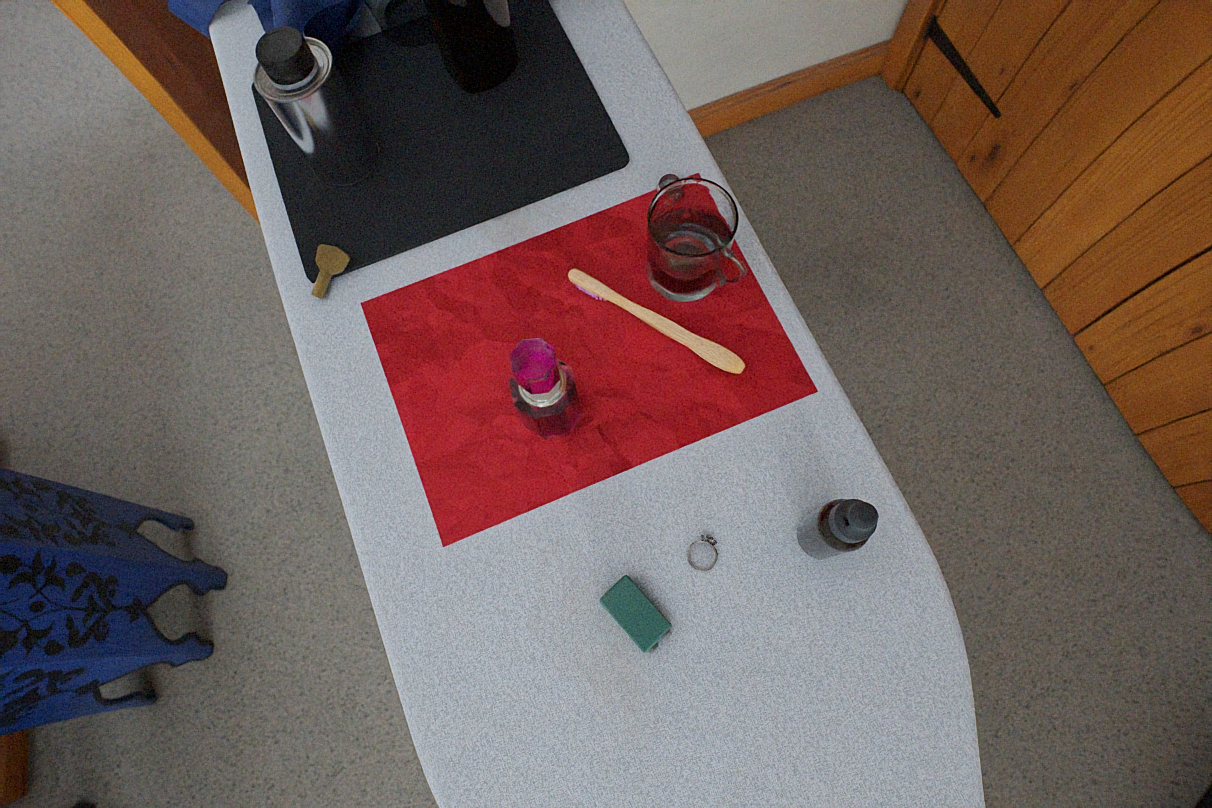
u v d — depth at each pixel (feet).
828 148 5.221
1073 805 3.839
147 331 5.062
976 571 4.249
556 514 1.588
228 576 4.486
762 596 1.510
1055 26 3.849
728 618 1.500
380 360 1.726
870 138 5.230
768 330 1.696
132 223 5.363
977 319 4.746
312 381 1.724
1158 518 4.280
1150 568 4.193
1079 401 4.534
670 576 1.533
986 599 4.196
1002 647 4.107
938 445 4.498
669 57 4.466
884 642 1.469
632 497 1.590
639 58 1.969
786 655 1.472
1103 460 4.408
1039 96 4.105
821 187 5.122
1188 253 3.638
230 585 4.467
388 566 1.573
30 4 6.068
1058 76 3.936
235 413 4.826
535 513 1.591
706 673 1.470
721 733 1.433
